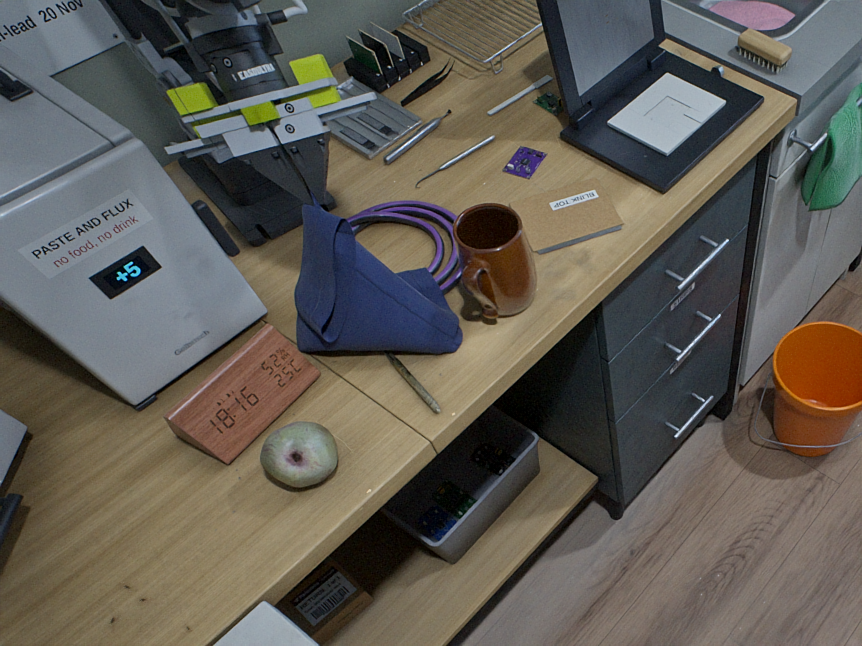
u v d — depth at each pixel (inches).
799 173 54.76
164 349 33.44
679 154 42.41
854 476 73.59
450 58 47.28
